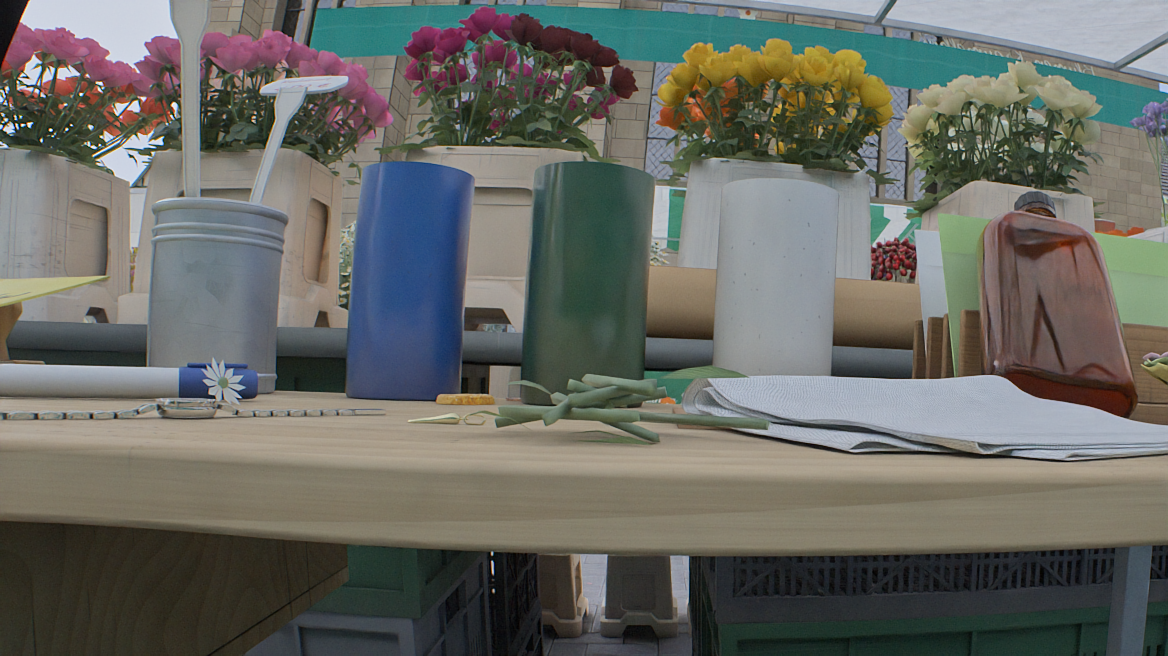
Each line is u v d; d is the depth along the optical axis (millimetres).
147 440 154
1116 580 701
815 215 531
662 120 1156
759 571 879
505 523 170
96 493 139
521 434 253
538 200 483
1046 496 207
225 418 238
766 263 521
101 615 224
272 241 454
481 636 1119
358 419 278
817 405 331
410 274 457
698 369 274
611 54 1027
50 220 791
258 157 864
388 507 162
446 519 167
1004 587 1047
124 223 941
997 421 313
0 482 132
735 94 1206
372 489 161
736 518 185
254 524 152
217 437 175
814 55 1042
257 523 153
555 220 475
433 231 466
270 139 507
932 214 1299
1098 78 3645
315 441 186
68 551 209
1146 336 583
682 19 3106
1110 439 287
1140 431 322
